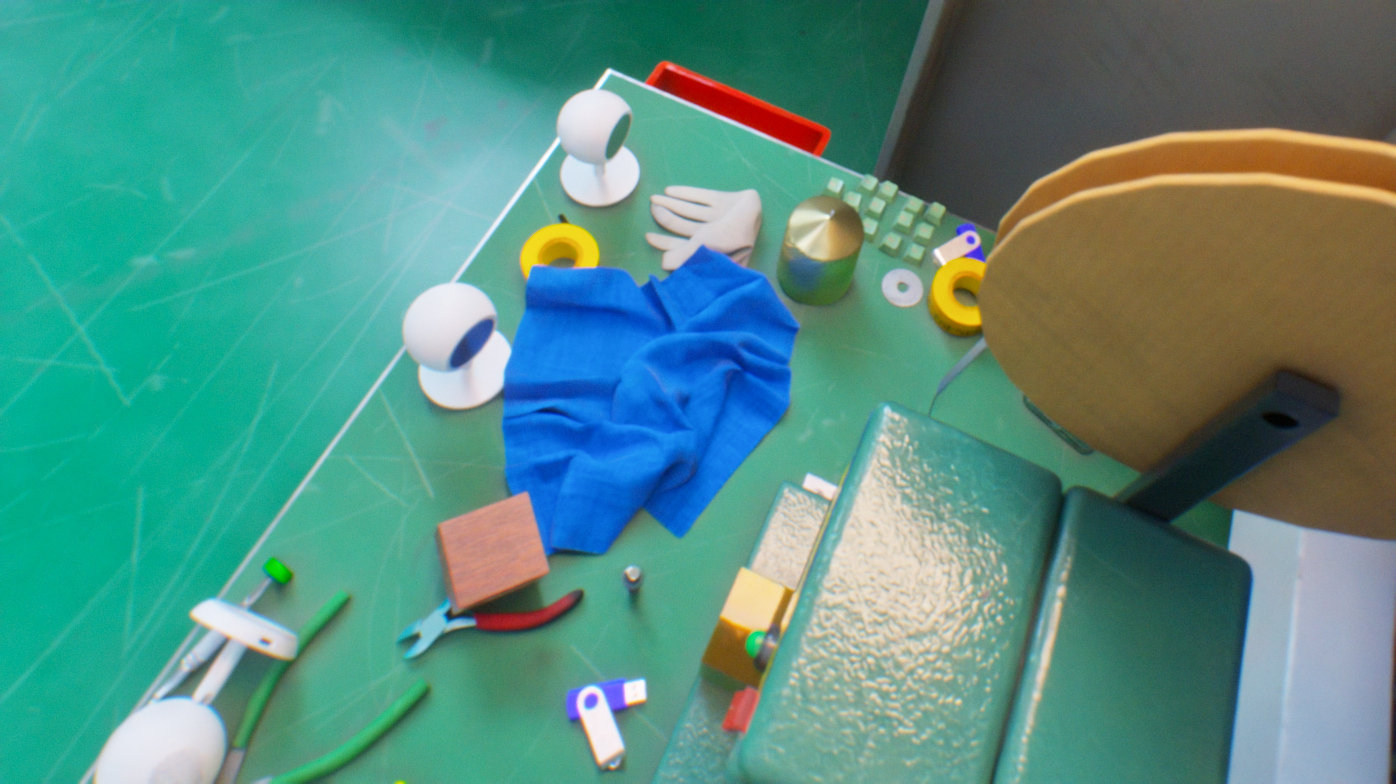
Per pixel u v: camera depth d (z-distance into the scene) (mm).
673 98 1015
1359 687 592
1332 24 860
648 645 724
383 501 754
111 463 1478
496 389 804
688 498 787
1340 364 383
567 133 852
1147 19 931
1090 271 399
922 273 938
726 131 1000
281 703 672
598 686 697
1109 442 500
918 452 503
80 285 1624
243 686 674
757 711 431
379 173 1824
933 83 1108
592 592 739
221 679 642
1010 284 428
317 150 1832
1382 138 930
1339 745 572
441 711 682
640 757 684
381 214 1777
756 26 2169
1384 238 325
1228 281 371
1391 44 853
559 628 722
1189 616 476
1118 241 378
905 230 959
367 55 1972
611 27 2106
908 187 1273
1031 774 428
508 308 857
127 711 1310
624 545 761
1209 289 379
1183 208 351
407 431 786
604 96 863
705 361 849
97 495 1451
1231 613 480
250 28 1968
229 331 1617
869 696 436
